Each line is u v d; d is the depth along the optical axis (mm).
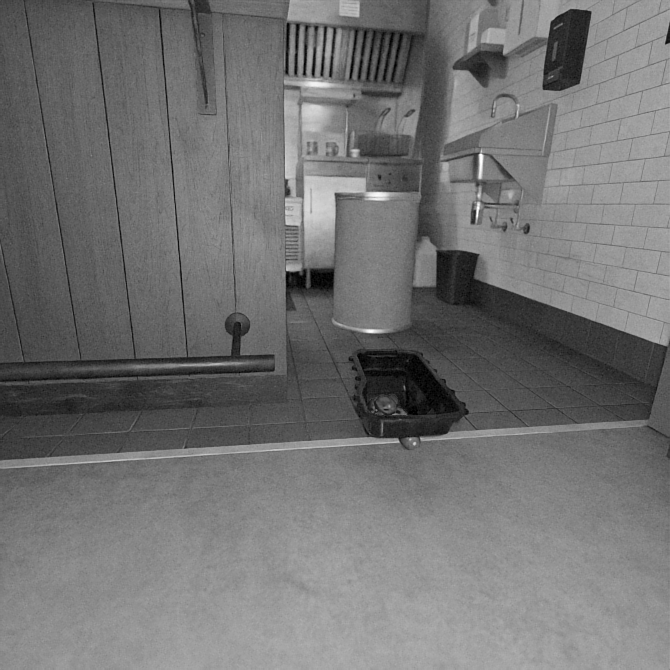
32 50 990
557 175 2032
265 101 1090
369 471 1015
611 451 1124
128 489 932
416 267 3324
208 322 1230
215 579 714
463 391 1476
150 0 968
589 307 1853
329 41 3184
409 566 749
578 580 729
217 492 929
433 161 3488
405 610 667
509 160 2063
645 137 1562
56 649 597
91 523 831
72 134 1045
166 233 1143
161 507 879
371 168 3027
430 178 3559
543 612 670
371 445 1126
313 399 1384
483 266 2737
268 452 1083
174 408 1297
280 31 1051
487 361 1768
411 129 3299
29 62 991
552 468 1044
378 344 1952
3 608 655
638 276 1607
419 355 1398
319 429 1200
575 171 1915
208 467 1016
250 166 1128
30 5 961
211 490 935
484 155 2063
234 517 856
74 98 1024
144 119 1060
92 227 1111
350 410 1316
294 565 746
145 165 1089
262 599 680
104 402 1257
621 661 599
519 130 2020
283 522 846
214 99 1065
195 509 876
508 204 2324
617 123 1684
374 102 3603
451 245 3195
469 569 746
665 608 681
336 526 839
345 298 2138
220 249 1177
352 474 1002
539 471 1031
